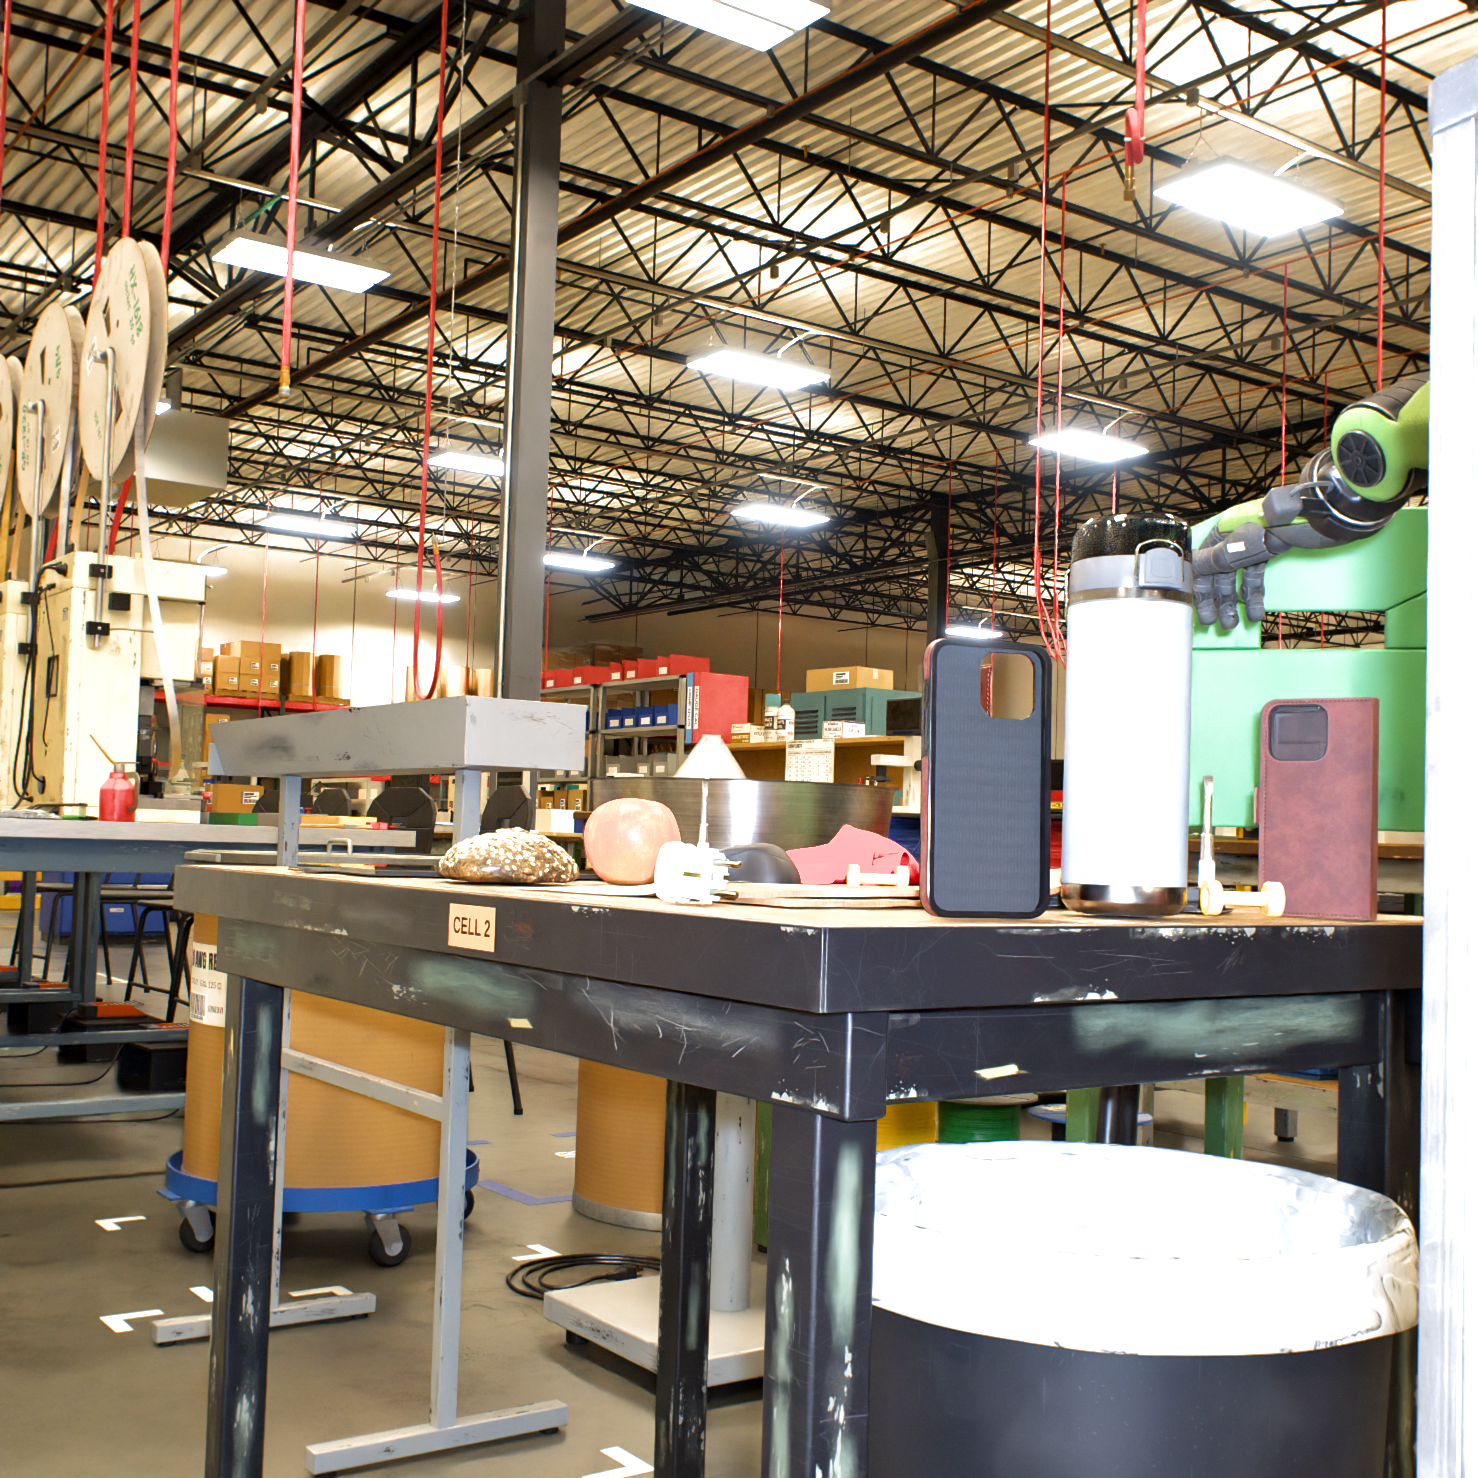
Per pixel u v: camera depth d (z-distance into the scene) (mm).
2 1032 6090
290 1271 2944
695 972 973
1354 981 1144
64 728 4122
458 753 2045
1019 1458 984
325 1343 2539
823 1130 944
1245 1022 1167
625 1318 2471
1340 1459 1004
